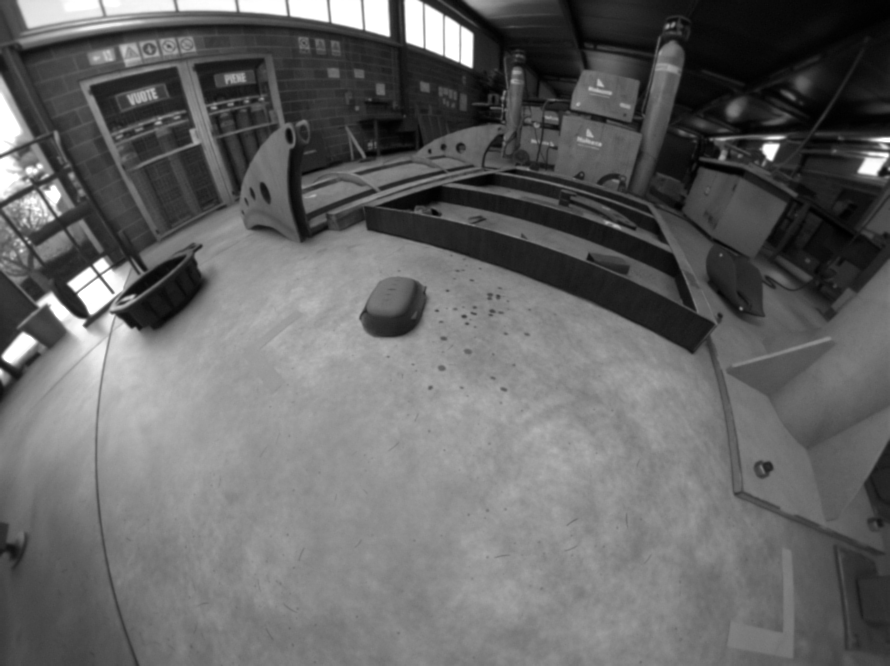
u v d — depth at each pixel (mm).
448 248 805
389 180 1353
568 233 946
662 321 503
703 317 416
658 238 1085
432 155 2023
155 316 548
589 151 1607
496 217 1046
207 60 1044
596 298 599
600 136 1465
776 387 310
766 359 310
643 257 792
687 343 480
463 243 756
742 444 276
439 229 773
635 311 543
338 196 1118
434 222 764
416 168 1650
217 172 1967
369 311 527
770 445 255
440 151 2067
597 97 1261
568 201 1223
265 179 777
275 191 795
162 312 567
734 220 1155
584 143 1578
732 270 596
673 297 647
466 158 1999
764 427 286
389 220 873
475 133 1776
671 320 483
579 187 1577
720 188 1202
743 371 368
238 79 1465
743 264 651
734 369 385
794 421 247
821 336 206
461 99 5799
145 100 808
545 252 612
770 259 1408
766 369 318
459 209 1124
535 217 991
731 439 302
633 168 1579
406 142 4954
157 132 1210
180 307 650
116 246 781
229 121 1869
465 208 1138
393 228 890
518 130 2607
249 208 1046
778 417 291
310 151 3033
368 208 891
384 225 906
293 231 921
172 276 565
